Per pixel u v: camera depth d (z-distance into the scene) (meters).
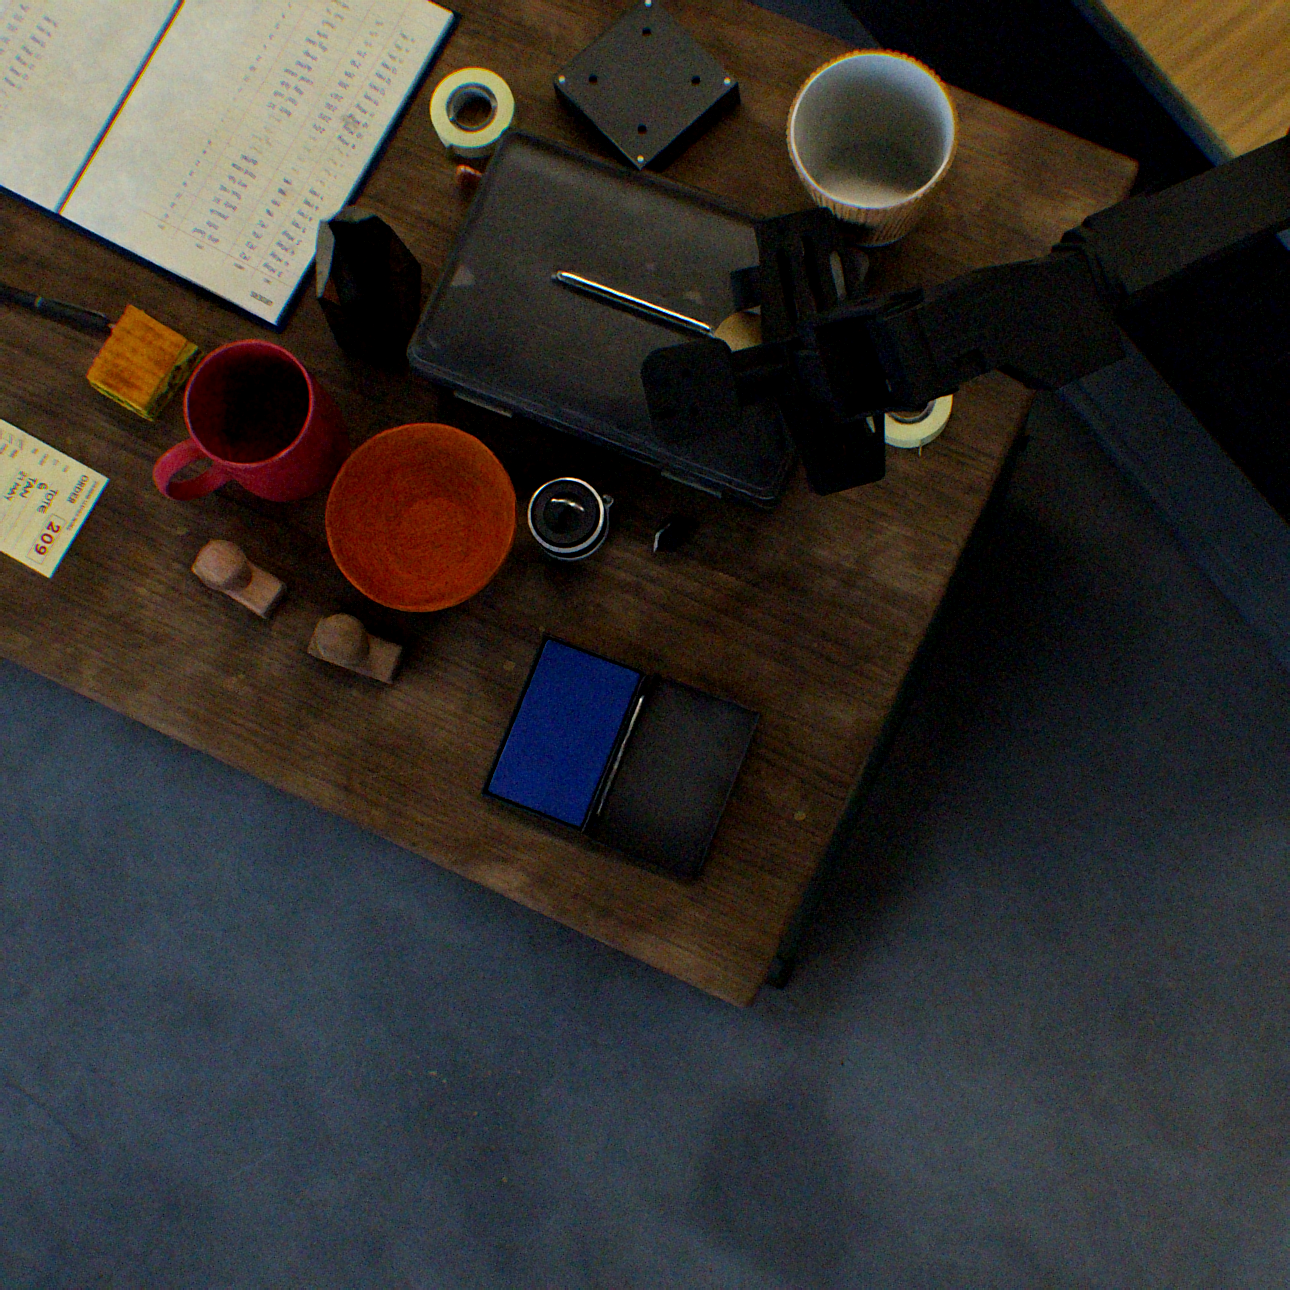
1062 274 1.134
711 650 1.459
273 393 1.507
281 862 2.392
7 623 1.499
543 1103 2.330
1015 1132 2.288
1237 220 1.162
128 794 2.417
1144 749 2.340
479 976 2.356
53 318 1.531
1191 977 2.299
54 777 2.426
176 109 1.536
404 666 1.474
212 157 1.526
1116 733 2.345
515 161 1.436
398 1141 2.335
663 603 1.467
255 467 1.403
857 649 1.452
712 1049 2.325
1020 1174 2.281
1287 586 2.205
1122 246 1.147
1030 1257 2.268
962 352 1.126
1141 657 2.356
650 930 1.433
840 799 1.438
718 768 1.445
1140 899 2.316
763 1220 2.294
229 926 2.385
